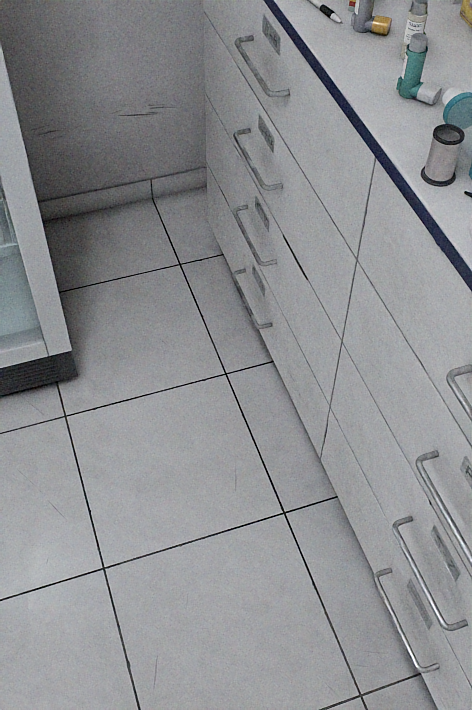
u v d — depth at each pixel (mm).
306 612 1633
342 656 1579
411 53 1072
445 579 1230
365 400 1369
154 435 1896
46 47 1968
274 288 1729
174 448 1874
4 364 1833
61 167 2246
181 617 1624
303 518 1765
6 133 1391
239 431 1906
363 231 1200
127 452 1866
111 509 1774
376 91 1136
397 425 1260
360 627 1615
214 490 1806
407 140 1066
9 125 1382
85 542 1724
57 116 2121
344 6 1283
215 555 1709
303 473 1836
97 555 1706
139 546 1720
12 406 1944
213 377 2005
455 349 1016
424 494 1226
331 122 1213
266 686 1542
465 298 960
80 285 2197
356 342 1341
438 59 1190
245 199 1774
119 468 1839
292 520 1762
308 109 1289
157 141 2286
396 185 1045
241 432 1904
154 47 2063
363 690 1539
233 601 1646
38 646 1585
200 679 1549
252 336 2090
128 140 2251
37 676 1549
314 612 1634
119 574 1680
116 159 2286
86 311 2138
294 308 1626
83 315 2129
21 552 1708
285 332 1732
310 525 1755
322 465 1850
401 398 1219
